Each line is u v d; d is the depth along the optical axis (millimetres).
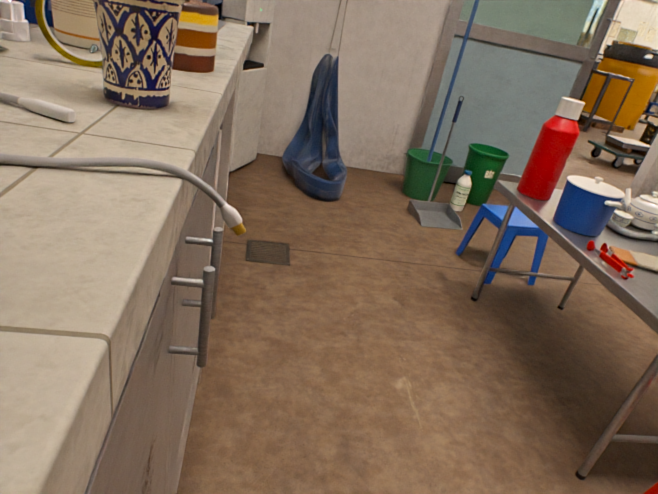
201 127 375
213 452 1079
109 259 190
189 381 914
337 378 1367
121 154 292
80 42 570
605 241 1352
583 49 2890
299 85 2870
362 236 2245
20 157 248
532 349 1684
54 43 471
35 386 129
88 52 558
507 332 1750
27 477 107
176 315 578
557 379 1558
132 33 356
